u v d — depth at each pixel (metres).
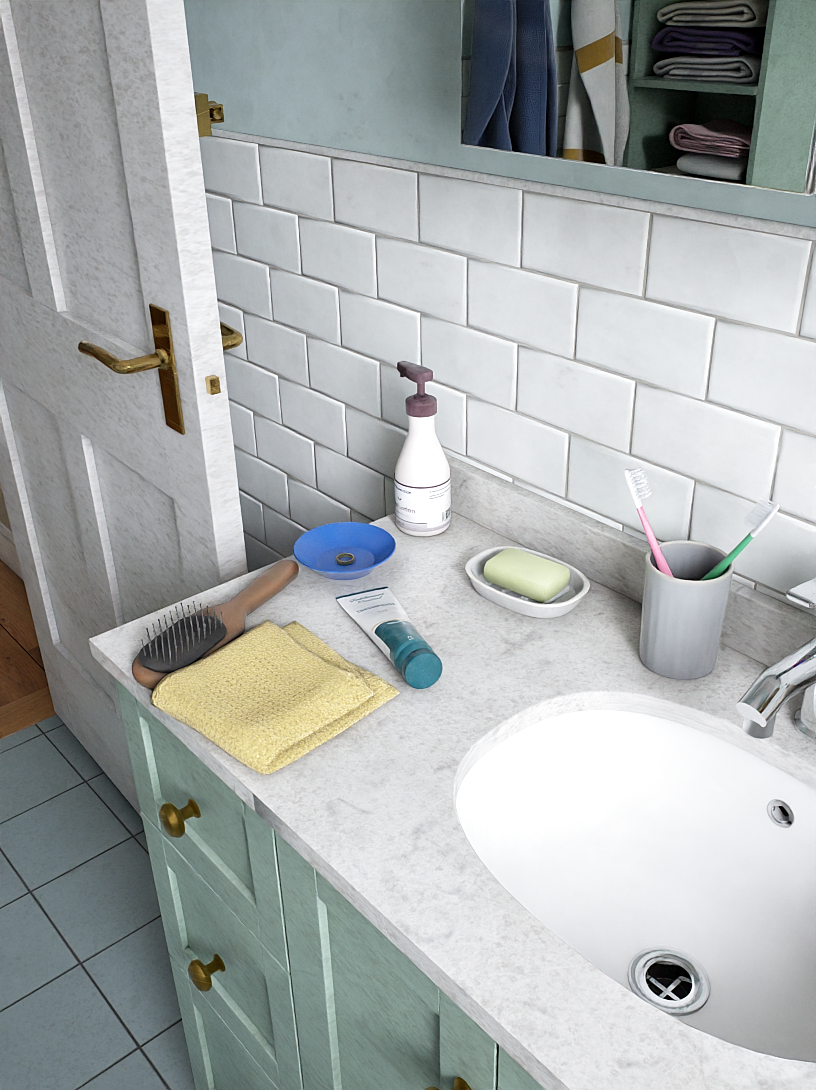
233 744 0.831
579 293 0.981
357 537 1.140
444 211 1.081
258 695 0.883
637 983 0.827
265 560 1.664
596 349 0.986
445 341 1.149
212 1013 1.164
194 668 0.913
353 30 1.101
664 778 0.930
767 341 0.845
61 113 1.246
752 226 0.820
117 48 1.052
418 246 1.133
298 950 0.887
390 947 0.743
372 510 1.376
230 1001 1.110
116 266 1.264
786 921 0.863
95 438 1.484
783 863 0.869
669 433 0.953
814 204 0.781
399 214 1.138
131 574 1.597
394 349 1.224
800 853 0.855
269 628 0.967
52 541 1.887
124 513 1.531
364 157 1.148
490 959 0.667
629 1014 0.630
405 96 1.075
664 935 0.869
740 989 0.821
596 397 1.007
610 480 1.030
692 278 0.879
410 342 1.197
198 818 0.997
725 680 0.918
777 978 0.827
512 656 0.957
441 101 1.039
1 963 1.698
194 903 1.102
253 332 1.455
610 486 1.032
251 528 1.665
